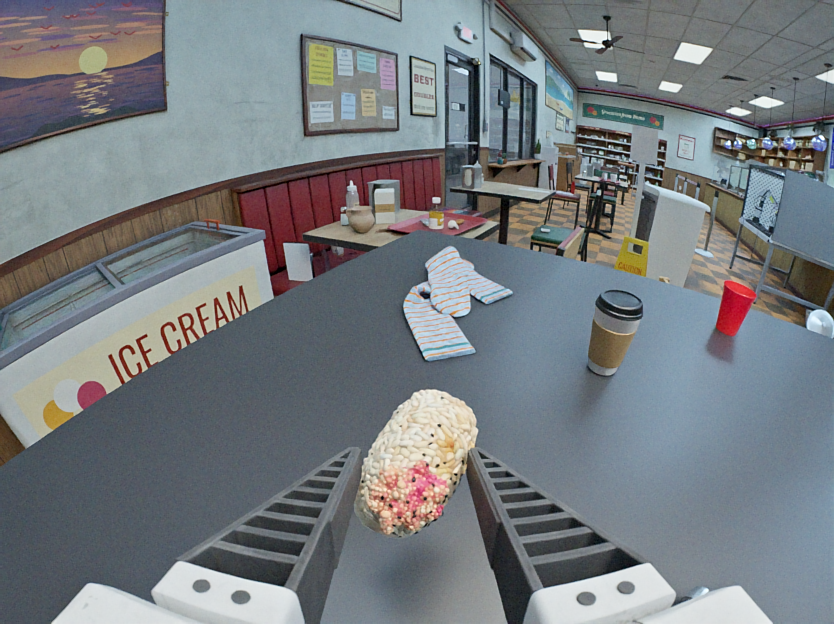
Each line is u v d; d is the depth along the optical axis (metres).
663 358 0.447
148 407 0.367
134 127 1.040
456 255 0.710
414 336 0.512
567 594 0.054
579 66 6.713
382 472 0.133
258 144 1.647
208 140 1.389
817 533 0.149
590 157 10.401
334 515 0.095
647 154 1.909
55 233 0.875
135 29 0.816
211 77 1.254
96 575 0.164
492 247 0.882
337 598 0.200
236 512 0.259
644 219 2.524
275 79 1.566
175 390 0.402
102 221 1.056
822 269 2.126
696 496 0.242
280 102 1.658
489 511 0.101
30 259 0.795
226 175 1.550
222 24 1.154
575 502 0.268
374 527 0.142
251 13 1.246
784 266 3.081
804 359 0.396
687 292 0.655
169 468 0.290
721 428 0.311
